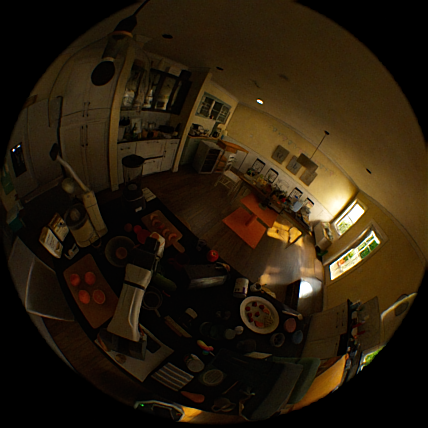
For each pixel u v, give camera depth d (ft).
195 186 9.842
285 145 12.287
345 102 1.600
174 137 7.807
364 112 1.142
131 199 2.309
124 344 0.339
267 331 1.637
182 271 1.952
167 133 7.441
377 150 1.742
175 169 10.020
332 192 10.895
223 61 3.429
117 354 0.485
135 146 5.793
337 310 3.079
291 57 1.404
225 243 7.006
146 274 0.796
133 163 1.896
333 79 1.145
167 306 1.605
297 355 2.429
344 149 4.969
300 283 5.242
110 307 1.060
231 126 14.723
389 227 2.852
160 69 3.917
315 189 12.099
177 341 1.177
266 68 2.783
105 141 4.014
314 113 4.240
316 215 12.951
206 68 4.828
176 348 1.065
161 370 0.597
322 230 11.139
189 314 1.619
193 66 4.914
